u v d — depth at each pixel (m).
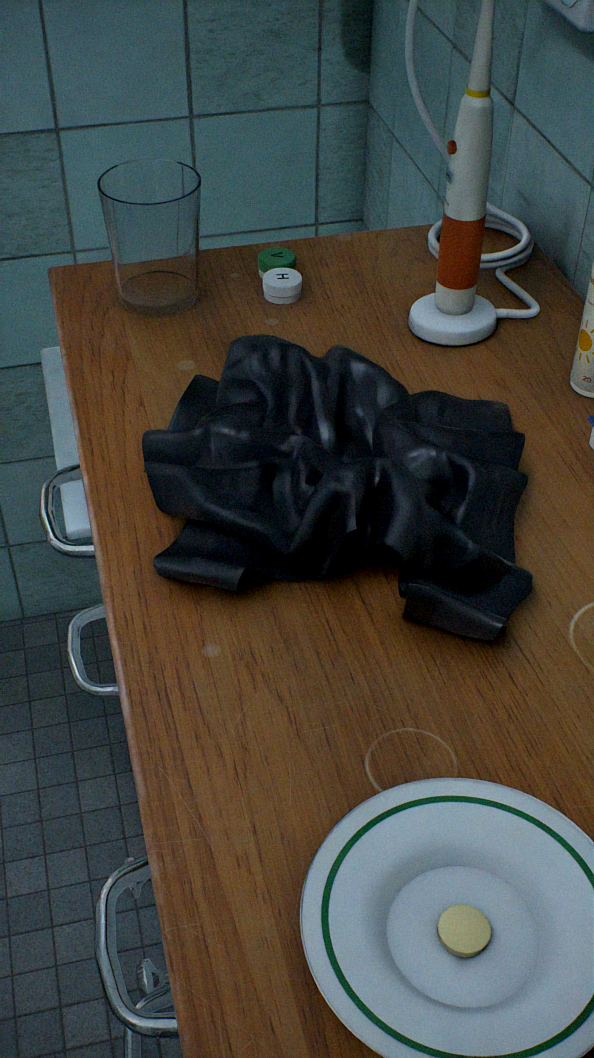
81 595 1.766
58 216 1.350
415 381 0.797
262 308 0.865
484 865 0.509
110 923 0.600
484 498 0.659
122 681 0.595
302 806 0.540
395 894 0.500
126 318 0.853
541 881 0.496
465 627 0.600
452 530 0.610
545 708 0.584
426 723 0.576
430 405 0.761
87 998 1.329
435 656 0.610
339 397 0.731
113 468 0.723
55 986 1.339
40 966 1.357
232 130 1.332
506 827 0.513
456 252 0.792
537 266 0.917
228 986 0.474
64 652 1.724
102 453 0.734
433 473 0.664
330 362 0.735
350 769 0.555
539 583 0.651
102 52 1.237
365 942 0.473
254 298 0.876
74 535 1.107
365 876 0.495
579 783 0.550
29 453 1.566
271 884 0.509
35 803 1.526
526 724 0.577
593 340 0.754
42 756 1.582
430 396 0.766
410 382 0.796
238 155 1.354
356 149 1.386
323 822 0.533
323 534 0.636
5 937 1.384
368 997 0.454
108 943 0.591
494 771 0.555
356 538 0.623
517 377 0.802
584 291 0.886
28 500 1.619
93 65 1.244
